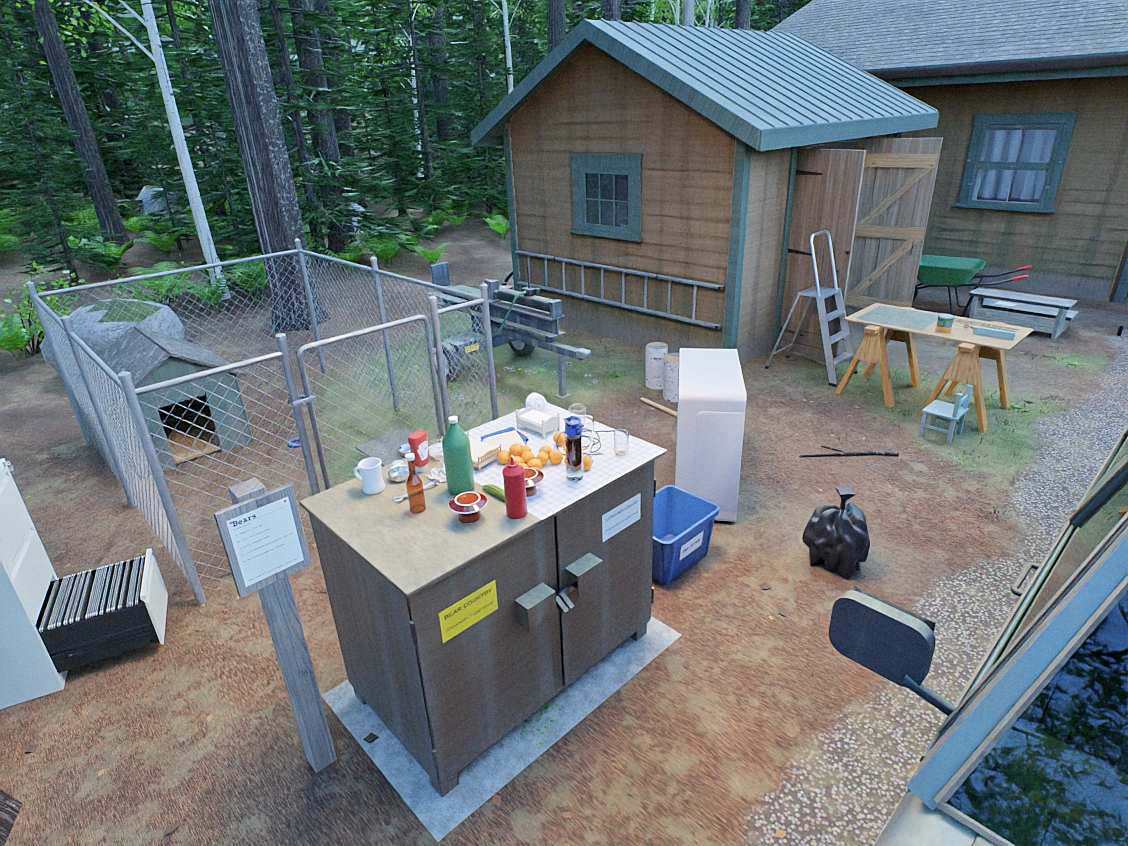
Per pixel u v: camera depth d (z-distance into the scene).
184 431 5.593
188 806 2.560
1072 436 4.954
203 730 2.878
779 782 2.548
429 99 22.538
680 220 6.320
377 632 2.452
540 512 2.439
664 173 6.283
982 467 4.603
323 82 10.782
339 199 10.766
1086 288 8.085
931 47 8.602
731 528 4.072
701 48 6.501
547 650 2.716
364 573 2.347
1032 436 4.980
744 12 17.083
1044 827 1.099
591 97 6.625
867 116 6.424
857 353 5.578
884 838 1.150
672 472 4.718
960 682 2.942
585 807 2.490
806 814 2.430
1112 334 6.921
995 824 1.105
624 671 3.077
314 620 3.481
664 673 3.059
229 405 5.244
